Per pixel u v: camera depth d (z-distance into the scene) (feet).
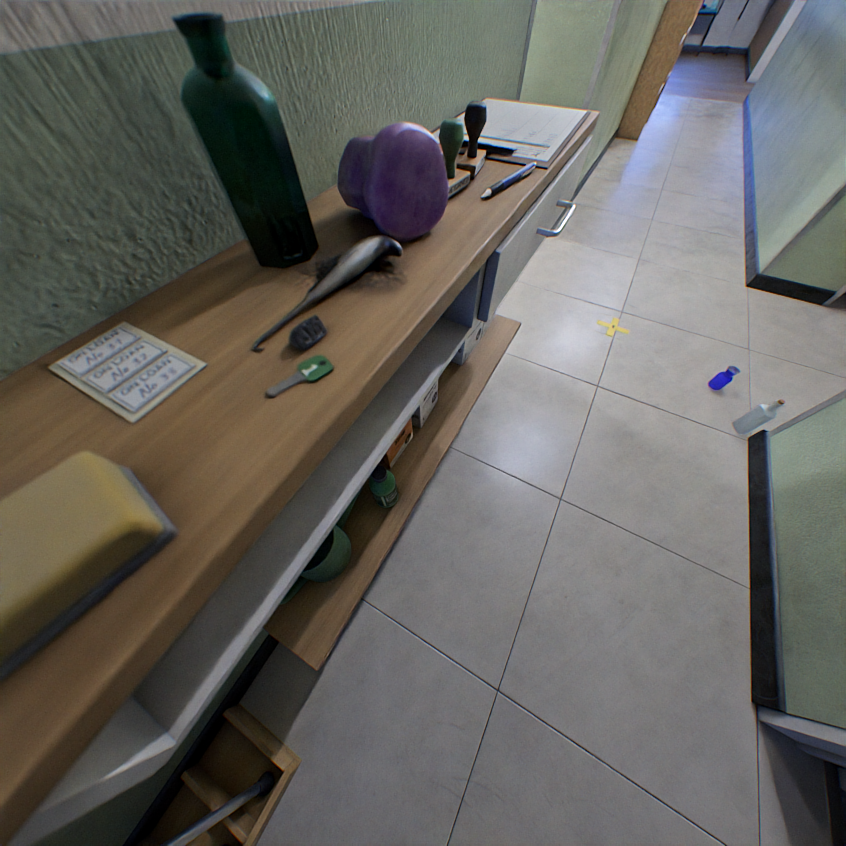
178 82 0.804
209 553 0.528
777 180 6.575
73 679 0.437
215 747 2.418
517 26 2.148
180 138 0.852
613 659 2.744
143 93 0.759
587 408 4.251
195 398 0.712
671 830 2.210
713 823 2.228
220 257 1.040
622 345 4.929
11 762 0.392
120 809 1.845
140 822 2.076
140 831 2.072
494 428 4.076
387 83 1.384
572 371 4.626
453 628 2.873
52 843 1.489
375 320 0.861
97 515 0.462
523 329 5.143
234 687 2.459
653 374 4.589
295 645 1.791
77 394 0.719
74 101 0.676
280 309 0.888
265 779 2.261
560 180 1.661
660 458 3.830
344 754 2.424
